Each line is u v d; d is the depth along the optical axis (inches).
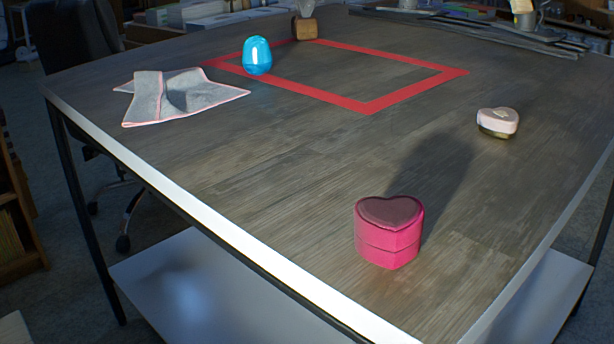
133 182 80.54
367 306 14.49
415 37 46.55
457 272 15.59
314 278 15.91
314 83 33.96
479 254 16.34
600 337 50.47
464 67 36.88
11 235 62.54
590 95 31.12
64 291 63.67
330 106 29.75
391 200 16.72
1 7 206.05
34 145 113.47
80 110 32.26
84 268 68.66
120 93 34.96
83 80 39.60
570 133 25.19
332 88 32.82
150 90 33.28
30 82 173.82
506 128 24.16
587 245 67.43
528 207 18.76
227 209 19.81
